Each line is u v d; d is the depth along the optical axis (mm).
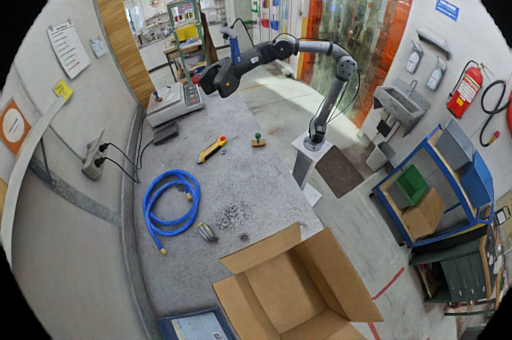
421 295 737
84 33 209
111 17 328
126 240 389
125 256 349
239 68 415
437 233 941
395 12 2470
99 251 262
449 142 527
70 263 136
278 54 425
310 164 864
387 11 2710
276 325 315
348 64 403
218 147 654
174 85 836
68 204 204
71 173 242
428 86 718
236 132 724
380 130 1304
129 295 278
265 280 396
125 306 232
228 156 648
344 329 198
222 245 459
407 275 913
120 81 624
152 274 384
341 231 1246
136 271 357
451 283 414
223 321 309
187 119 795
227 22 3294
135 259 386
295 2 1547
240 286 284
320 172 1577
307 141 799
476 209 377
